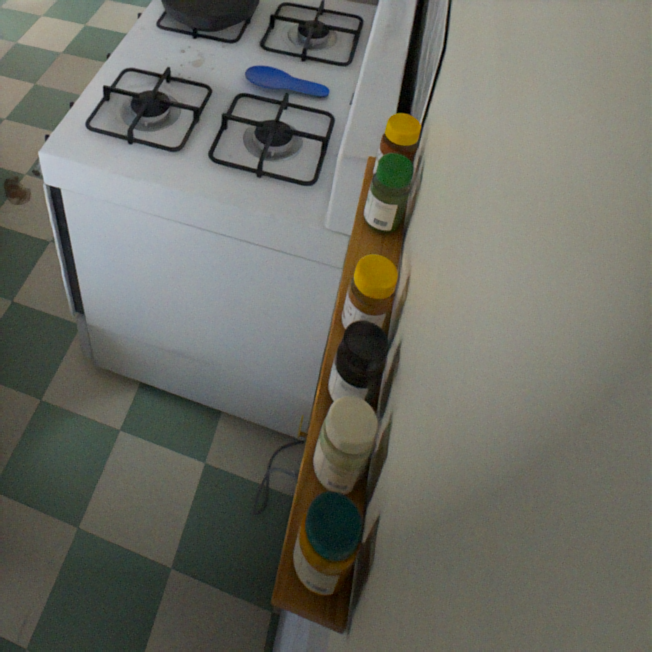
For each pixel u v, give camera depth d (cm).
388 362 66.8
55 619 144.6
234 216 126.3
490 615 20.0
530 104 29.5
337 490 57.5
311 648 64.9
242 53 161.1
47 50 304.9
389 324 71.0
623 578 12.9
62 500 162.4
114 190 134.4
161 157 134.2
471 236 36.7
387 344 58.7
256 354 153.0
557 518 16.6
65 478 166.2
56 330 197.2
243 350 154.0
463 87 55.0
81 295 164.8
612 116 19.0
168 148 134.1
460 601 23.4
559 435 17.7
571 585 15.0
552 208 22.8
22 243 221.6
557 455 17.5
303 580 52.3
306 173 130.7
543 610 16.2
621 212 16.8
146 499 162.5
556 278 20.7
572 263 19.6
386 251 78.2
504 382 24.0
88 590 148.5
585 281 18.3
